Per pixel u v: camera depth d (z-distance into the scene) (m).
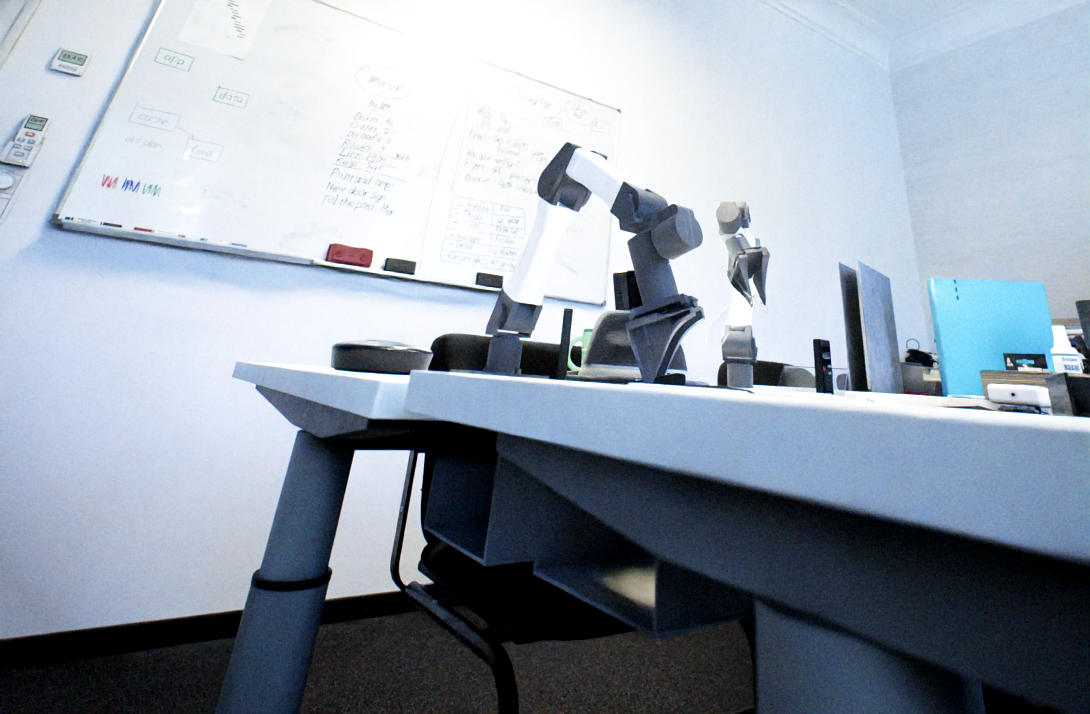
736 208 1.482
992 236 4.182
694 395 0.212
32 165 1.789
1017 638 0.143
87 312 1.758
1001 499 0.134
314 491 0.602
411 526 2.067
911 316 4.281
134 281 1.842
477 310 2.441
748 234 1.680
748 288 1.412
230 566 1.767
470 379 0.340
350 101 2.386
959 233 4.368
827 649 0.171
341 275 2.186
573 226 2.817
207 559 1.742
